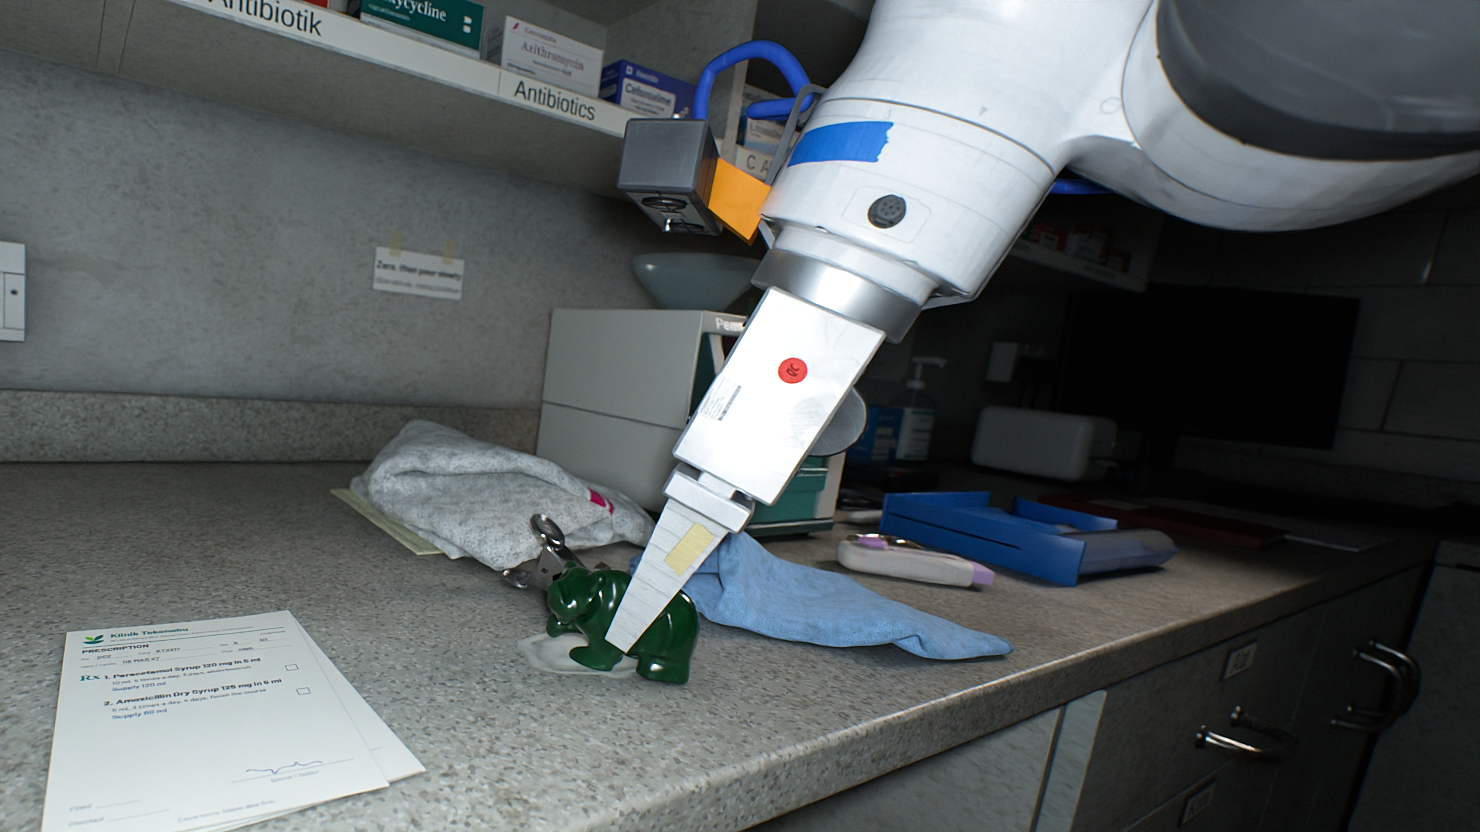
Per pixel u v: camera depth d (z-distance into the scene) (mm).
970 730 361
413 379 843
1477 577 992
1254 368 1432
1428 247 1361
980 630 446
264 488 638
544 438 741
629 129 260
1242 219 223
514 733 276
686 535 291
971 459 1310
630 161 261
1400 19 131
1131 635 465
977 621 463
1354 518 1128
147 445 694
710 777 261
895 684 355
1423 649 1030
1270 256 1540
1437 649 1020
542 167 813
